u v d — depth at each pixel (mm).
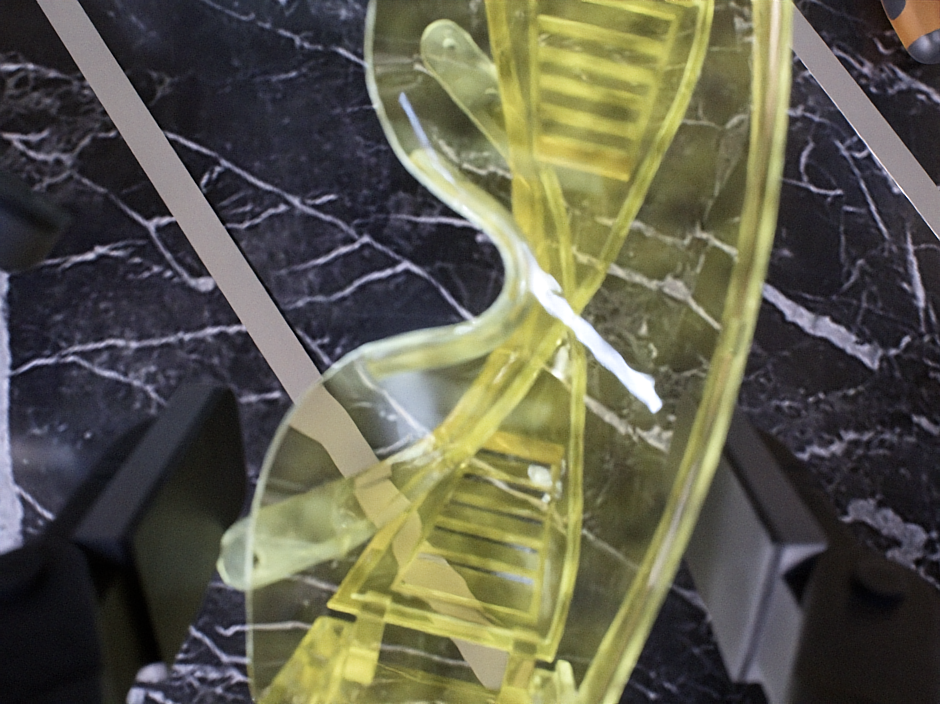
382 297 285
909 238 298
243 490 114
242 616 265
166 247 284
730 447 94
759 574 80
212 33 298
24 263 74
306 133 293
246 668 262
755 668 86
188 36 297
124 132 290
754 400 285
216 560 101
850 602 68
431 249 288
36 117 289
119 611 75
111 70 293
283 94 295
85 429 272
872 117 305
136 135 290
